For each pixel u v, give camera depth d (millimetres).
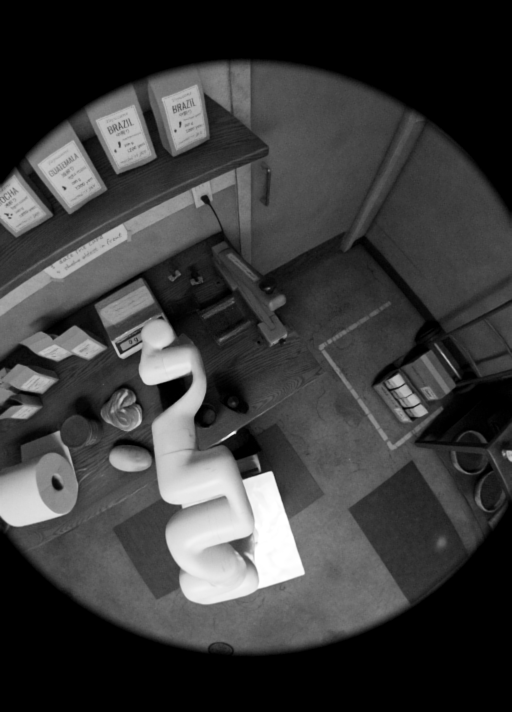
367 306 1984
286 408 1800
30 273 446
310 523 1611
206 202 881
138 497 1663
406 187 1474
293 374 948
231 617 1459
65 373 960
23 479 685
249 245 1307
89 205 470
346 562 1540
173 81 365
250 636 1419
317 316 1968
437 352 1884
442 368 1653
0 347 922
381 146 1185
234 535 464
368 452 1717
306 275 2057
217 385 941
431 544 1542
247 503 475
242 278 822
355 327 1941
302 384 938
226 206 1005
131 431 904
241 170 872
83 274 895
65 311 993
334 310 1977
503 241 1120
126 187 479
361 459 1706
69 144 358
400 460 1697
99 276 949
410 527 1578
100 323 1010
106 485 858
